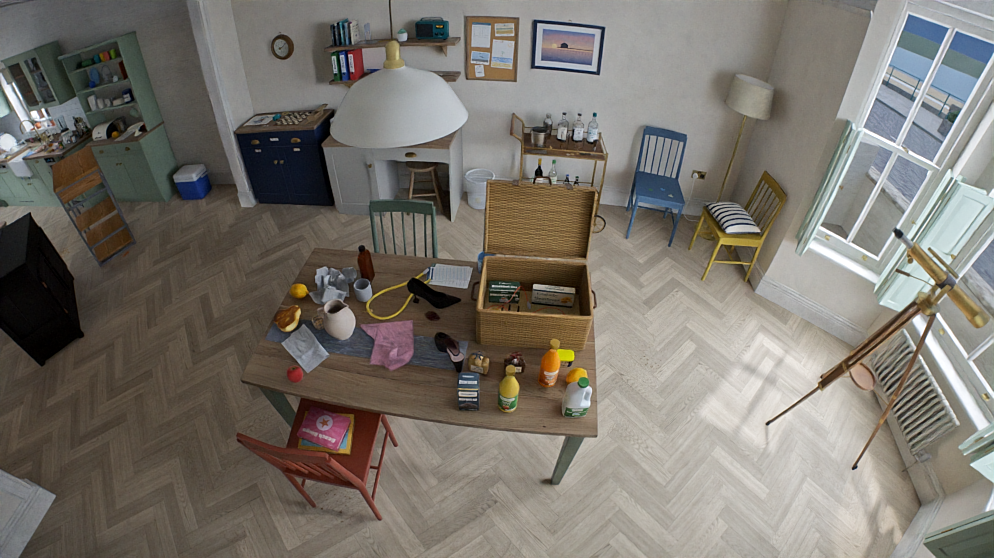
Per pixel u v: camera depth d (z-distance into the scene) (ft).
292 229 11.799
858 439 6.623
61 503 5.088
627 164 11.936
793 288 9.265
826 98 6.825
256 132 10.868
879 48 5.233
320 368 5.437
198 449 6.579
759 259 10.060
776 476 6.337
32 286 6.703
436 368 5.527
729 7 8.244
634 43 9.470
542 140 10.382
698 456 6.858
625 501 6.328
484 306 6.276
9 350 7.569
